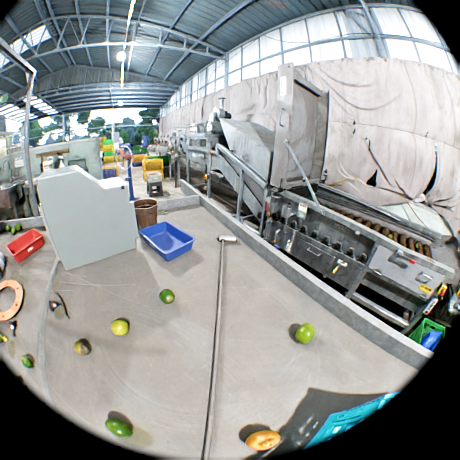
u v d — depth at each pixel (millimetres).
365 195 1869
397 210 1431
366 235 874
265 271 655
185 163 8000
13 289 239
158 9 2435
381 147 1539
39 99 4618
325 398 104
